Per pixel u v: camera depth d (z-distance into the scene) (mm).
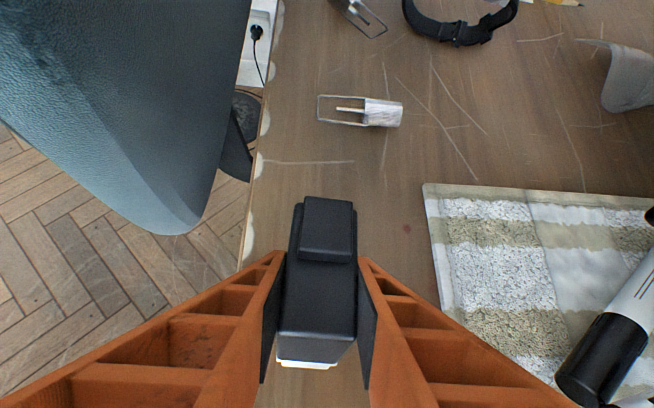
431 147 171
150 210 161
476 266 141
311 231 93
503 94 196
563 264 147
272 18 909
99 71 88
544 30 230
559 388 122
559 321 135
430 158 168
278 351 98
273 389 115
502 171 171
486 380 54
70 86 82
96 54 85
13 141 924
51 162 913
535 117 191
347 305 87
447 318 66
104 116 98
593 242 154
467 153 173
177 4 120
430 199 152
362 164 161
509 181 168
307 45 191
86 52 82
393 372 52
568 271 146
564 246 151
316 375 119
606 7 254
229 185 955
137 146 120
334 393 117
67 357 725
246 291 72
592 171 179
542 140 184
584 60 221
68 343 736
